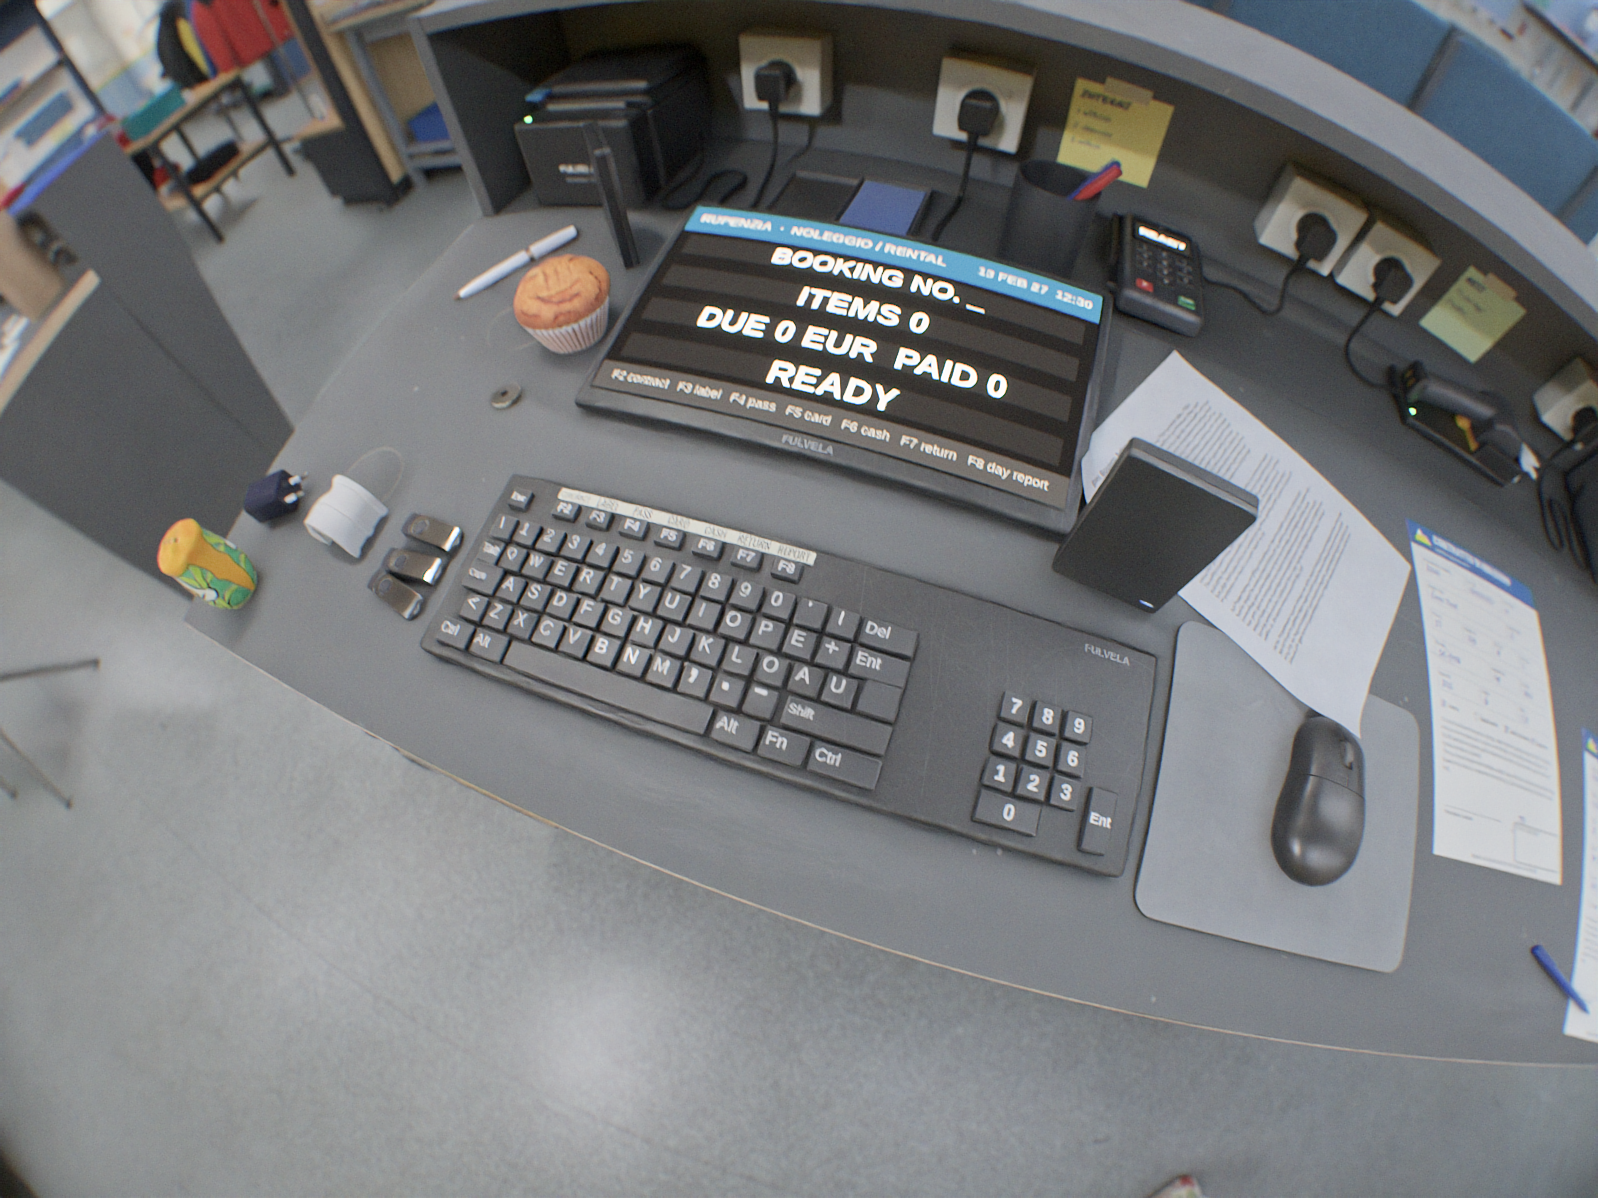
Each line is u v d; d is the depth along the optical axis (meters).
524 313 0.398
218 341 1.128
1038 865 0.321
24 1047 0.836
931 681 0.341
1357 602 0.374
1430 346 0.451
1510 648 0.362
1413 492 0.415
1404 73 0.669
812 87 0.462
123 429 0.947
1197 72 0.247
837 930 0.311
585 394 0.411
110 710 1.235
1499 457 0.396
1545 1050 0.246
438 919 1.100
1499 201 0.235
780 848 0.325
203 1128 0.874
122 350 0.861
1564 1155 0.734
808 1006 1.062
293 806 1.167
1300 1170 0.885
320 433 0.431
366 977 1.050
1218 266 0.507
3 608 1.377
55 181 0.489
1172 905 0.307
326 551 0.390
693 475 0.403
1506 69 0.486
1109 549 0.335
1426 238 0.356
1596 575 0.385
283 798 1.172
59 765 1.168
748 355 0.408
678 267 0.429
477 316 0.470
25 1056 0.826
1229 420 0.427
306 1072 0.964
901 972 1.082
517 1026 1.035
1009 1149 0.959
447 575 0.380
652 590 0.354
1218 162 0.416
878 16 0.401
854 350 0.404
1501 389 0.431
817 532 0.388
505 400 0.426
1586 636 0.369
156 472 1.087
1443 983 0.279
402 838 1.153
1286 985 0.291
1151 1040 1.020
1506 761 0.329
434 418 0.429
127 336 0.859
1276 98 0.236
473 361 0.449
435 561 0.373
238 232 2.145
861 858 0.323
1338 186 0.368
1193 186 0.451
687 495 0.398
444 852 1.146
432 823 1.166
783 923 1.114
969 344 0.401
